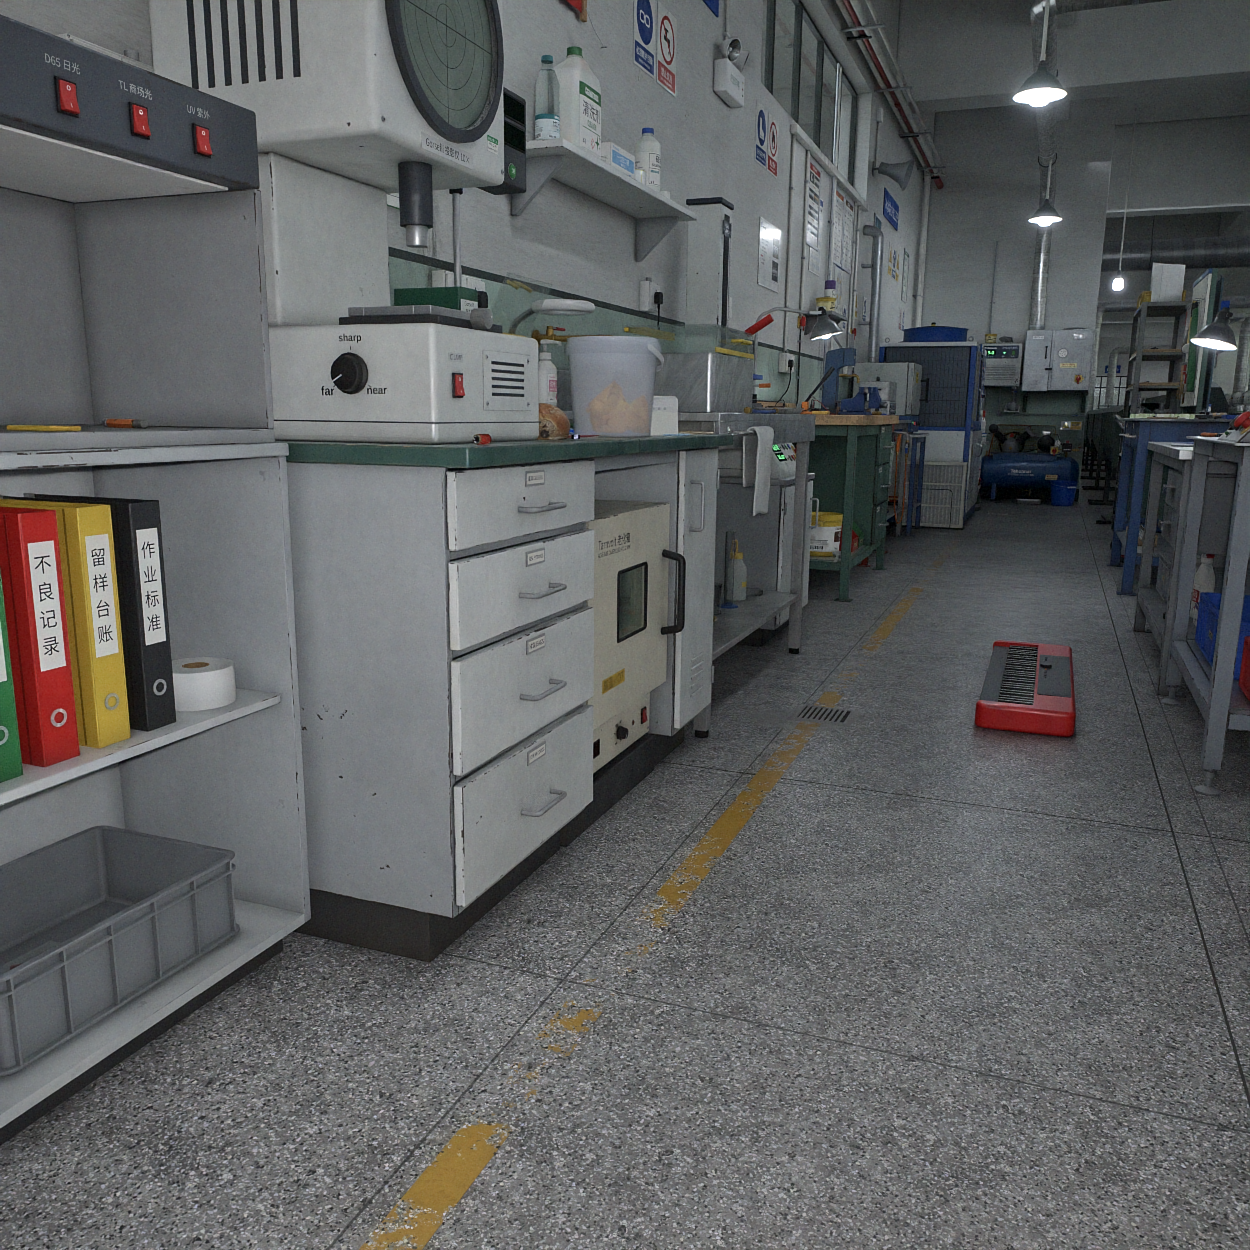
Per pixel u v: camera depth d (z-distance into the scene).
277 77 1.481
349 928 1.704
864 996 1.577
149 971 1.426
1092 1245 1.108
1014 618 4.553
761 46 4.846
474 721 1.583
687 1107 1.320
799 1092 1.352
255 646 1.589
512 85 2.767
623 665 2.212
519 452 1.569
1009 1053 1.440
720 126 4.393
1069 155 10.402
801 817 2.275
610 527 2.080
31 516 1.204
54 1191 1.166
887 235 8.635
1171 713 3.113
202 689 1.490
